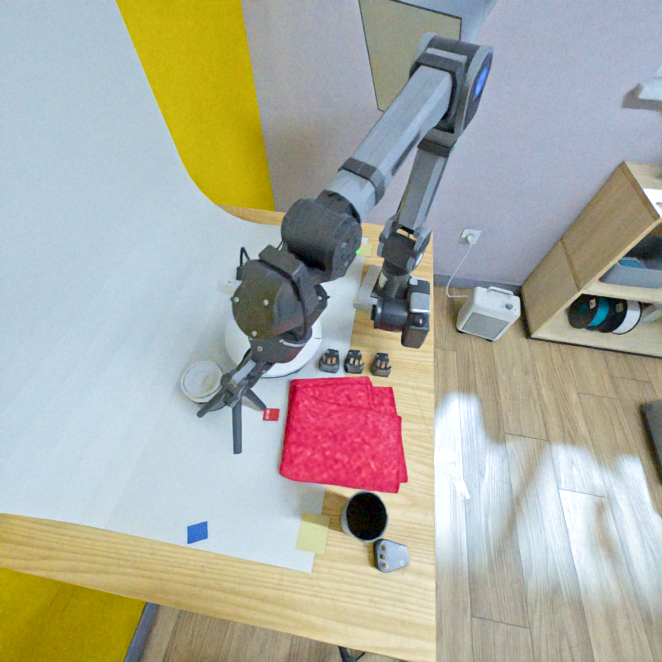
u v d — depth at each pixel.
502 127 1.087
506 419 1.343
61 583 0.613
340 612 0.420
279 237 0.835
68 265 0.505
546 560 1.070
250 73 1.064
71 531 0.462
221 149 0.954
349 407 0.554
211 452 0.527
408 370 0.627
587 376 1.471
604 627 0.978
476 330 1.519
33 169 0.434
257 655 0.922
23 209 0.430
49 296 0.482
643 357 1.539
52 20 0.430
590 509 1.160
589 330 1.485
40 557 0.444
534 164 1.170
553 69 0.939
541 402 1.392
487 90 1.008
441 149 0.444
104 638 0.768
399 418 0.560
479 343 1.557
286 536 0.464
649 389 1.442
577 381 1.455
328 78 1.053
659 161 1.093
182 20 0.701
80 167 0.501
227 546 0.455
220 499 0.488
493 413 1.357
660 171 1.068
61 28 0.442
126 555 0.448
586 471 1.235
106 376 0.553
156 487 0.495
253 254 0.796
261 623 0.412
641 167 1.080
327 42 0.975
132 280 0.623
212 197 0.946
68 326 0.516
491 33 0.897
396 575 0.444
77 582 0.430
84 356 0.535
